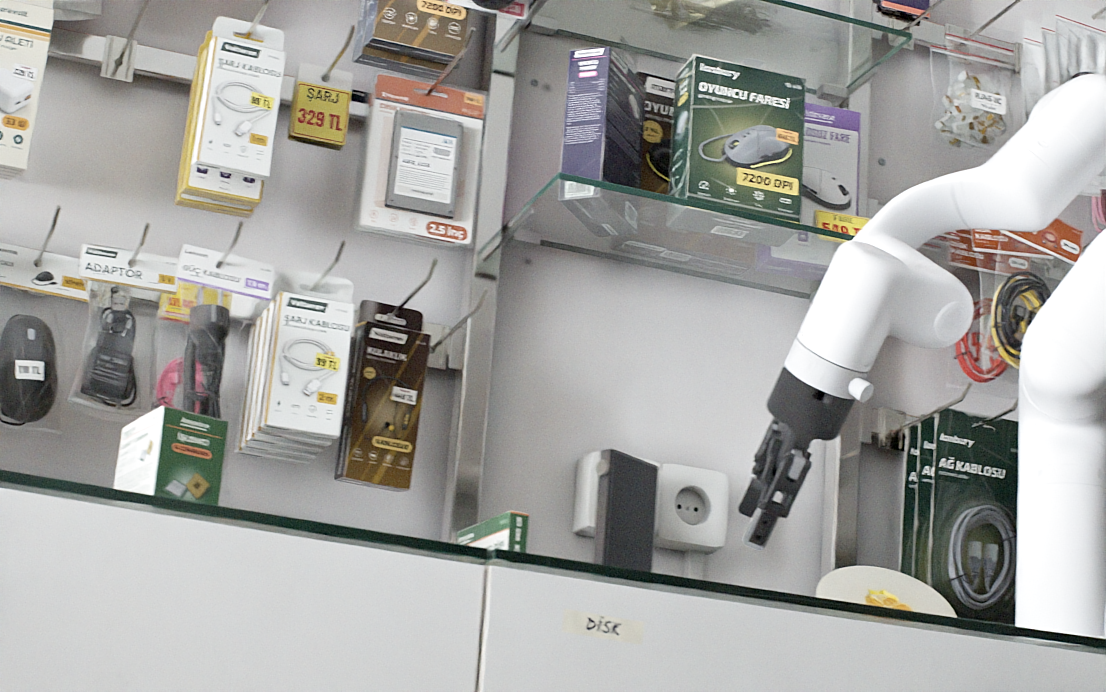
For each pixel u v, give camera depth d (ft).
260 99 7.049
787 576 7.852
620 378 7.827
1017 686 6.428
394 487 7.058
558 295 7.827
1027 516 6.950
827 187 8.006
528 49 8.044
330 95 7.387
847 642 6.271
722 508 7.678
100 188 7.340
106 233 7.307
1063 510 6.870
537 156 7.942
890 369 8.224
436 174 7.345
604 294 7.891
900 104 8.554
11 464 6.994
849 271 6.832
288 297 6.912
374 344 7.090
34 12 6.871
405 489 7.072
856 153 8.072
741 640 6.158
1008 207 7.116
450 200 7.341
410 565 5.894
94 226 7.298
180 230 7.401
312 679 5.719
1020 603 6.898
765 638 6.185
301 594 5.769
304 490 7.316
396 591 5.861
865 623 6.306
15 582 5.513
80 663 5.518
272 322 6.964
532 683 5.912
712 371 7.961
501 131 7.806
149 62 7.440
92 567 5.593
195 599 5.666
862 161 8.303
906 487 7.952
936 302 6.932
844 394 6.927
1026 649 6.471
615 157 7.595
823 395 6.955
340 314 6.953
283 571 5.768
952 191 7.185
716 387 7.950
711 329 8.004
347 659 5.766
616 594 6.063
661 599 6.106
